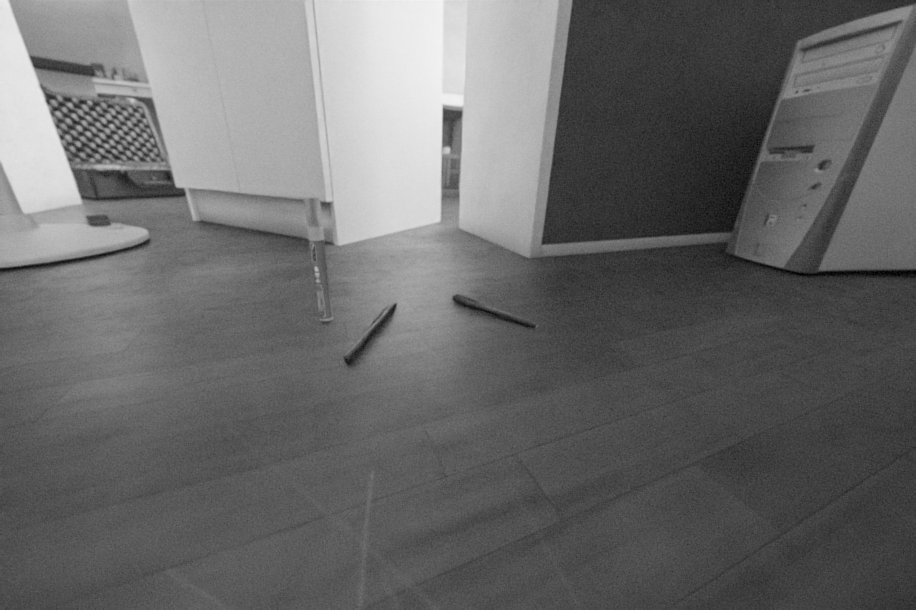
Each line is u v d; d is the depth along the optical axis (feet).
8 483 0.646
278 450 0.740
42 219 3.204
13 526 0.572
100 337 1.173
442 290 1.722
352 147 2.483
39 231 2.149
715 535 0.595
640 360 1.141
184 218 3.504
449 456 0.739
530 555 0.555
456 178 7.194
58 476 0.664
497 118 2.561
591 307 1.570
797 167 2.149
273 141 2.426
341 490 0.654
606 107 2.201
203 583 0.504
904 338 1.365
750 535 0.597
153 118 10.484
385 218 2.971
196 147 2.863
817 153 2.050
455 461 0.727
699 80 2.413
